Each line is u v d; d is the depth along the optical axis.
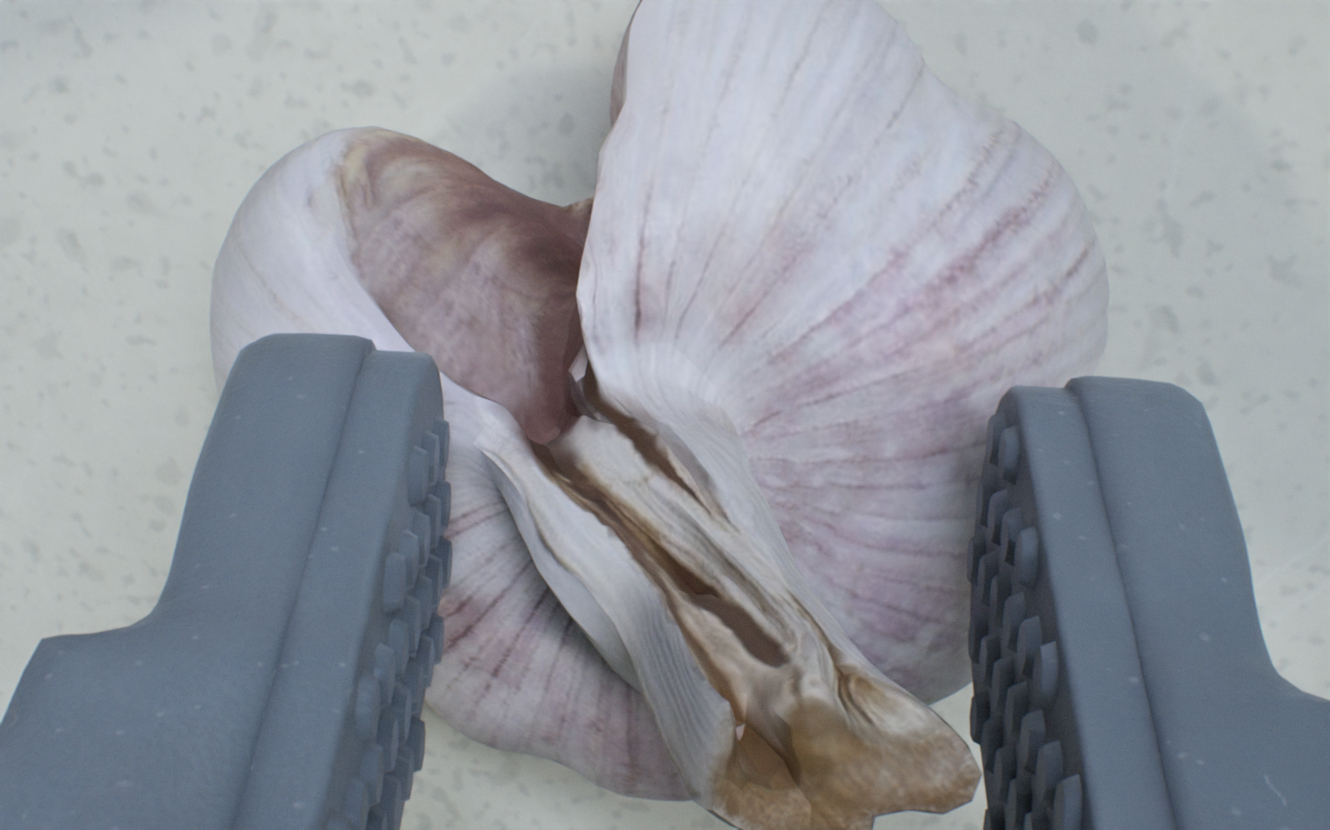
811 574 0.123
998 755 0.104
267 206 0.129
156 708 0.085
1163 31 0.141
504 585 0.125
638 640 0.104
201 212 0.162
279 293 0.124
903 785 0.093
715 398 0.120
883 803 0.093
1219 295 0.149
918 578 0.124
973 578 0.117
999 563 0.111
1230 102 0.142
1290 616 0.159
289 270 0.124
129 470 0.175
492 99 0.153
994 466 0.115
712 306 0.118
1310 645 0.160
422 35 0.152
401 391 0.106
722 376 0.120
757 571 0.103
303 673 0.089
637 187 0.117
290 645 0.090
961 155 0.124
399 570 0.097
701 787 0.092
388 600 0.097
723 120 0.117
